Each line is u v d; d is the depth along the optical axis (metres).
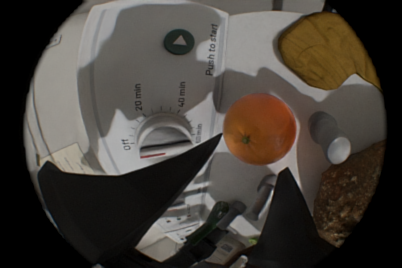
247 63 0.109
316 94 0.068
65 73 0.078
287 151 0.069
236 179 0.173
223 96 0.148
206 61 0.115
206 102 0.141
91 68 0.059
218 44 0.109
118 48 0.066
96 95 0.075
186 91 0.123
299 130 0.091
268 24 0.069
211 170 0.213
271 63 0.091
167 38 0.081
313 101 0.073
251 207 0.090
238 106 0.081
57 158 0.098
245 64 0.111
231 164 0.172
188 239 0.128
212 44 0.107
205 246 0.169
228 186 0.192
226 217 0.153
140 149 0.104
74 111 0.132
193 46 0.097
